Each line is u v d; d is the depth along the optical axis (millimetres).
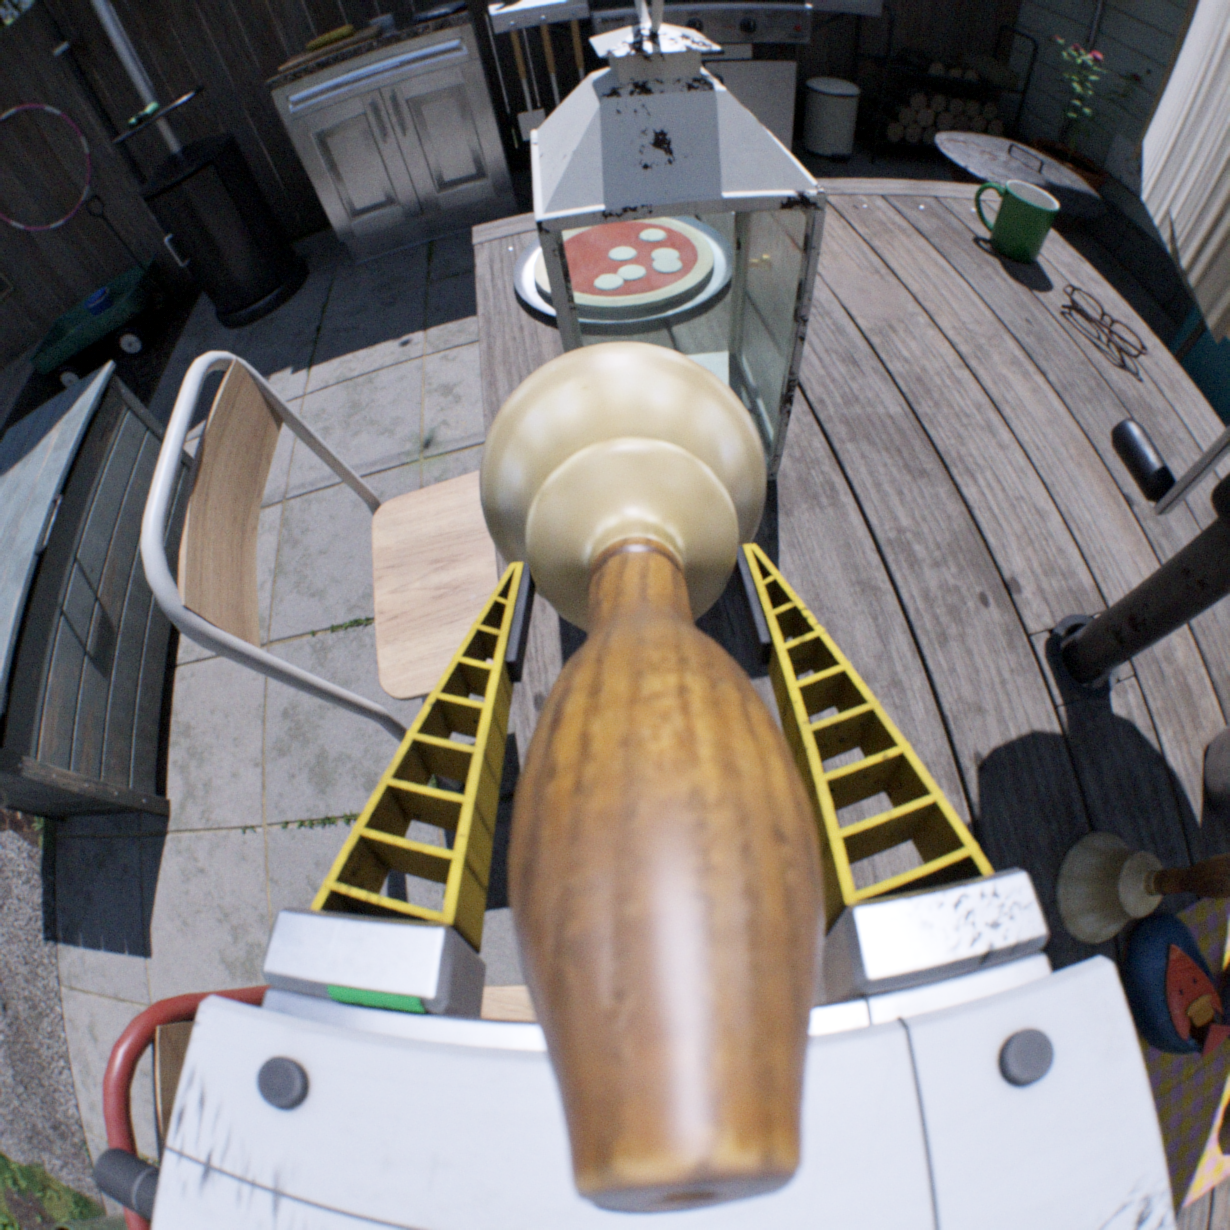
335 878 73
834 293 562
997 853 318
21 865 1116
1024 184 517
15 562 849
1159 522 398
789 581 421
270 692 1261
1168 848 288
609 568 88
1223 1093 179
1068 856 303
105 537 1105
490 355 565
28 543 864
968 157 1337
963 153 1351
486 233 687
